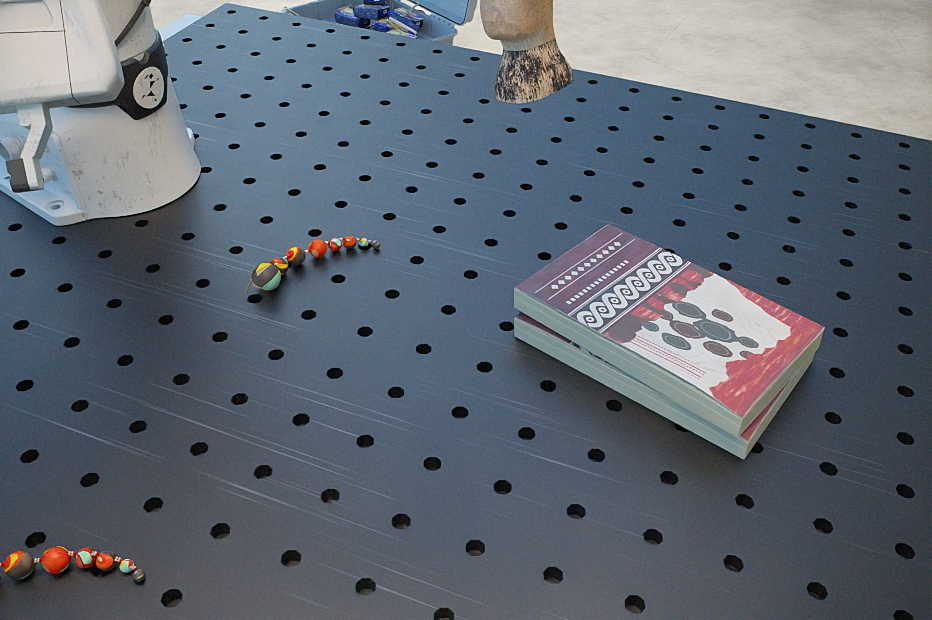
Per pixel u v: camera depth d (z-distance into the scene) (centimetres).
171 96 81.2
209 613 49.7
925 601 51.5
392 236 78.4
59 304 70.0
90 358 65.4
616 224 80.9
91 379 63.7
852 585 52.3
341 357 66.3
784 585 52.2
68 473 57.1
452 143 92.6
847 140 94.7
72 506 55.1
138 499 55.7
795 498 57.2
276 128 92.9
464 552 53.4
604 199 84.1
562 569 52.7
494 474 58.1
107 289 71.6
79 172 76.4
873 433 61.8
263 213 80.7
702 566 53.1
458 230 79.5
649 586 51.9
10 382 63.2
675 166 89.3
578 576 52.3
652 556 53.5
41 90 46.8
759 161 90.6
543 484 57.6
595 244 71.8
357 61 106.1
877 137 95.4
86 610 49.6
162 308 70.0
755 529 55.3
